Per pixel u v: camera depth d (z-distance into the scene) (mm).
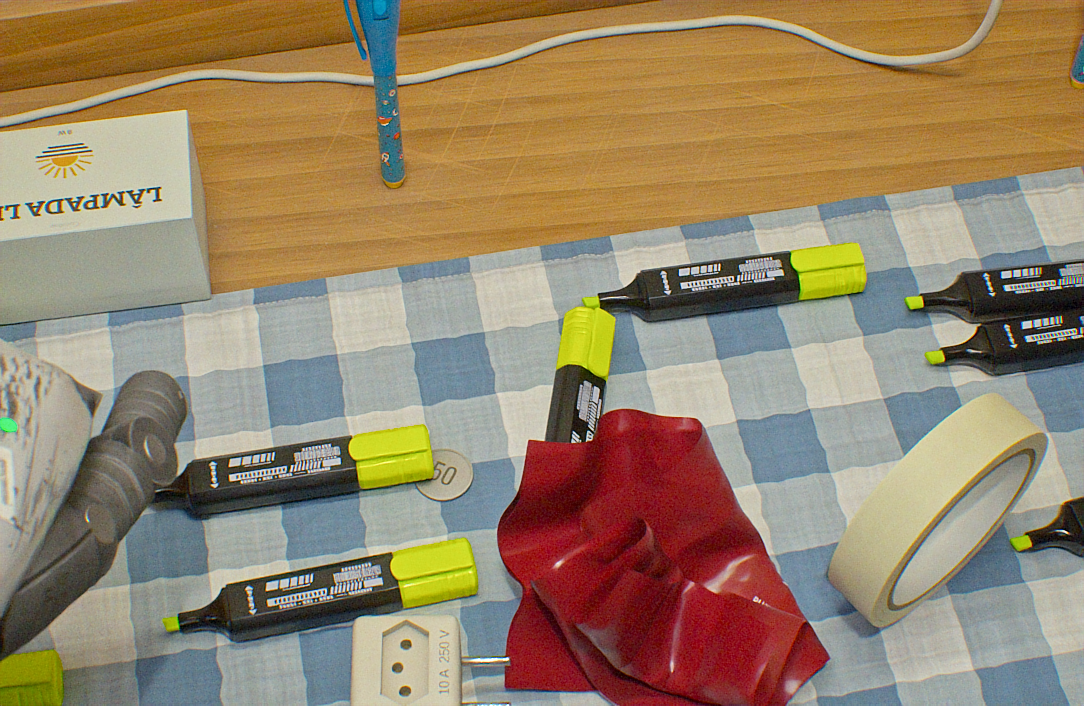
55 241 804
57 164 822
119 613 763
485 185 892
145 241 813
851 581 715
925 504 689
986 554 779
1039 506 793
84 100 916
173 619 752
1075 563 776
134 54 922
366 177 895
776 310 849
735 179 894
